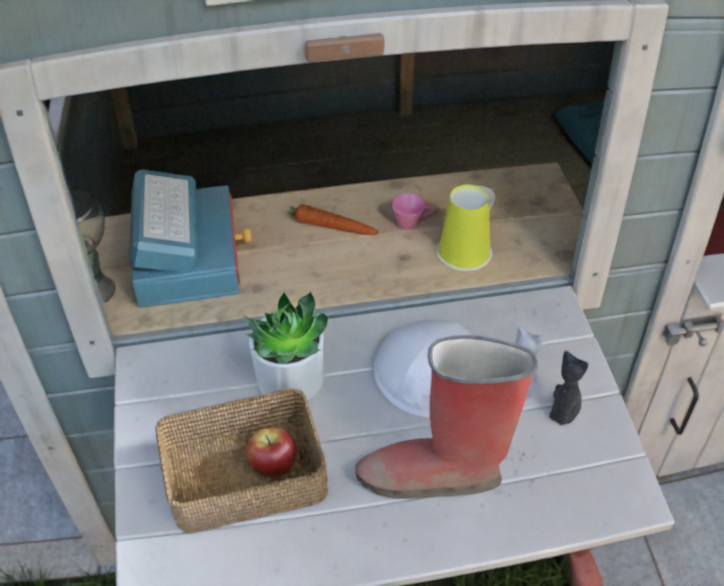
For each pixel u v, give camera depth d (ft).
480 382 2.971
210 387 3.965
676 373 5.125
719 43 3.497
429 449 3.477
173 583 3.277
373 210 4.816
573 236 4.671
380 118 9.193
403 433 3.792
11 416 6.706
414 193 4.919
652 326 4.746
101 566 5.591
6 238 3.560
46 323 3.963
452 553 3.381
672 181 4.053
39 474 6.325
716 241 7.508
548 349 4.118
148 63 3.045
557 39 3.289
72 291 3.765
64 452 4.618
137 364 4.057
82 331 3.954
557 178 5.023
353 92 9.062
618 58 3.485
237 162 8.672
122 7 2.931
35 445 4.530
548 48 9.067
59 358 4.152
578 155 8.760
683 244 4.289
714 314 4.764
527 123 9.147
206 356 4.093
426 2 3.156
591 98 9.522
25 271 3.713
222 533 3.440
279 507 3.459
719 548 5.869
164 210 4.271
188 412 3.579
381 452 3.533
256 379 3.999
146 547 3.385
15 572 5.635
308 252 4.583
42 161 3.247
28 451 6.470
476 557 3.367
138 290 4.216
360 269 4.493
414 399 3.834
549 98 9.500
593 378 3.993
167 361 4.071
